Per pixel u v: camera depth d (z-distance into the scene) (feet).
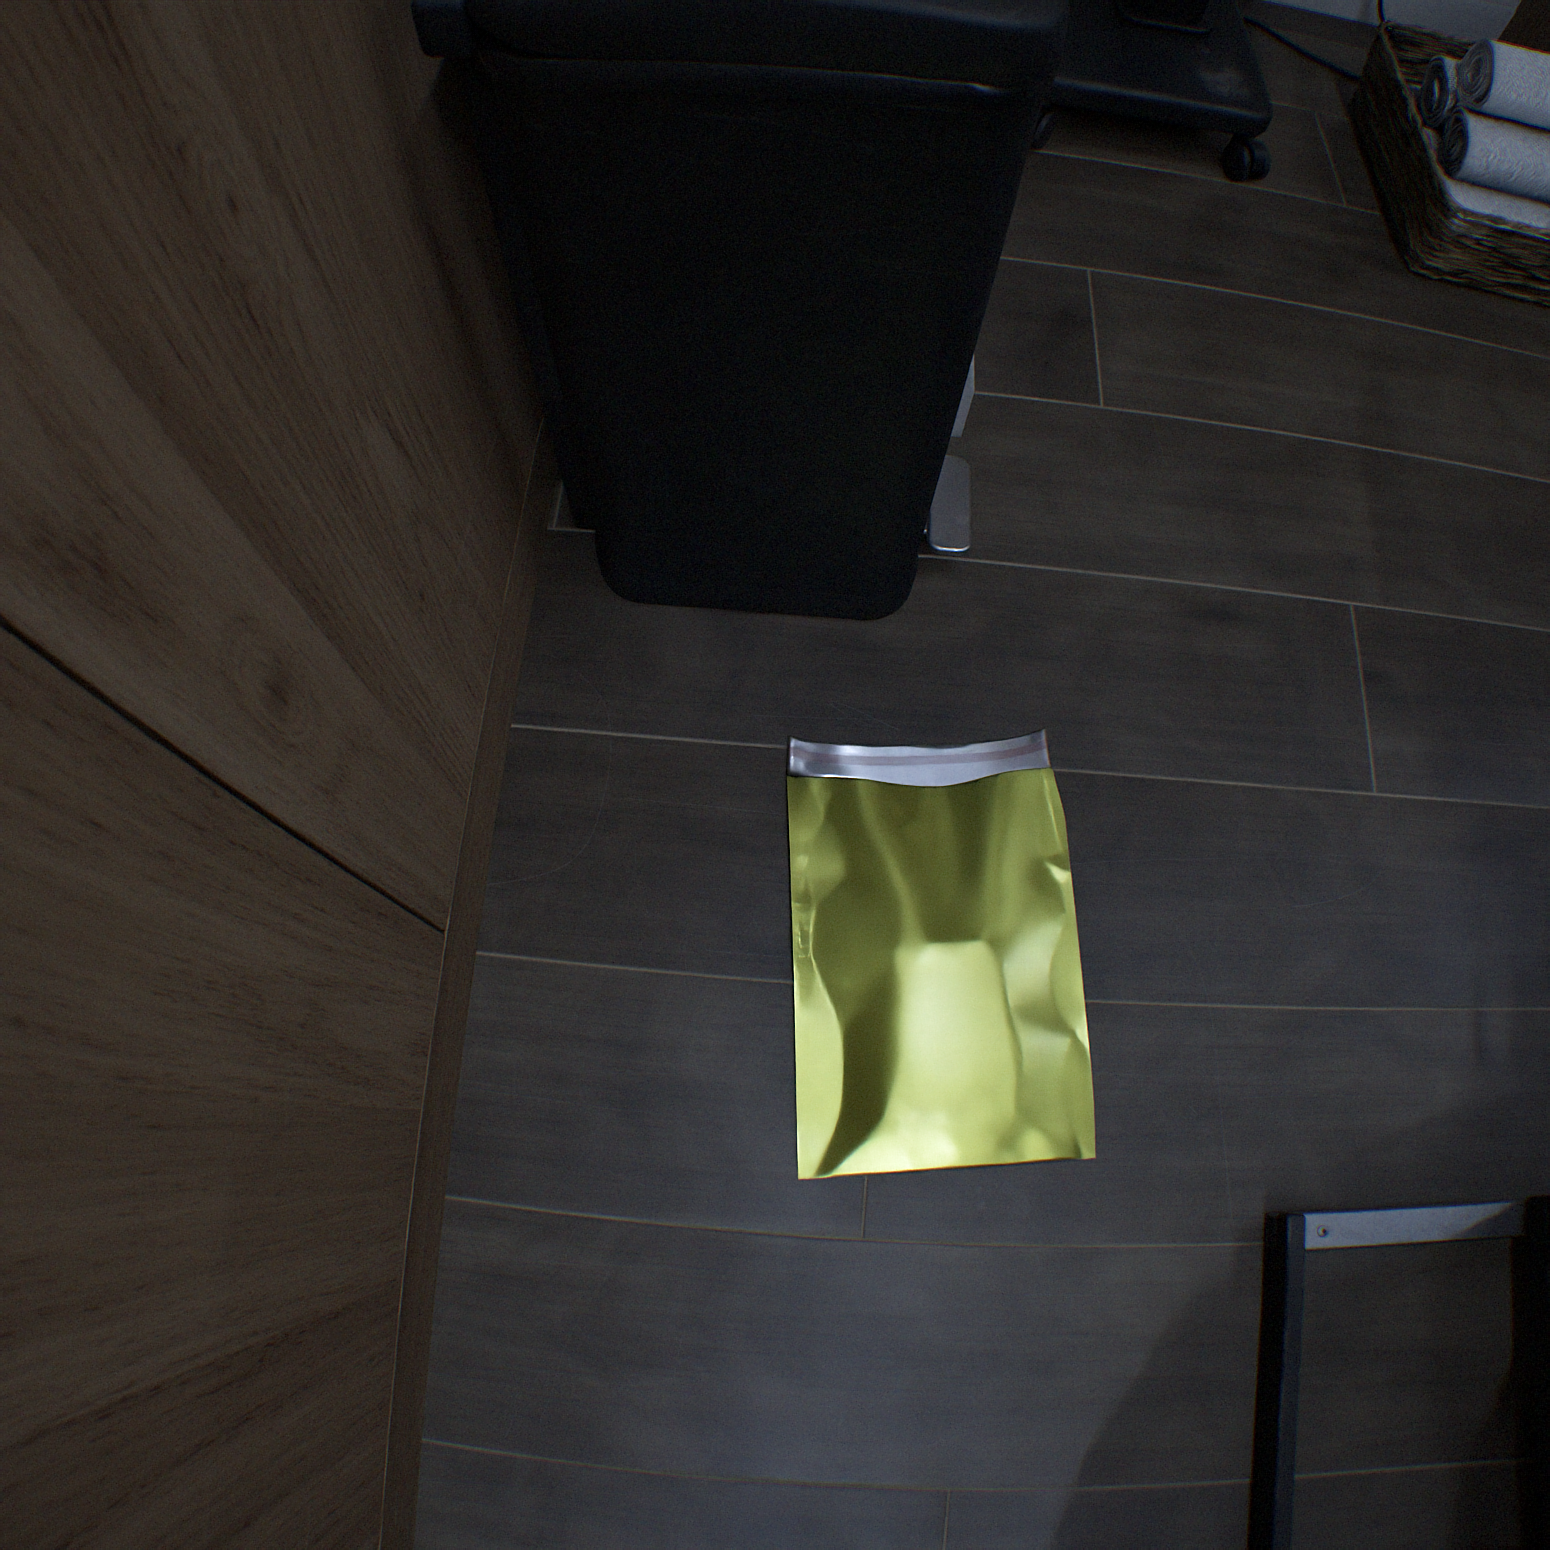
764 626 3.063
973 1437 2.326
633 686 2.992
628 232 1.743
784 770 2.916
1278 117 3.970
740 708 2.975
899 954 2.705
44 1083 0.966
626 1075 2.630
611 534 2.762
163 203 1.036
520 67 1.416
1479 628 3.123
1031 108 1.485
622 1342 2.400
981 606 3.099
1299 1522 2.228
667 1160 2.560
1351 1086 2.631
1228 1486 2.268
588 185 1.644
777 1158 2.567
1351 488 3.291
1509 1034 2.673
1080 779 2.922
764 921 2.773
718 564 2.842
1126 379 3.410
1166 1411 2.342
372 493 1.796
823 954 2.727
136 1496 1.082
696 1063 2.645
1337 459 3.330
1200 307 3.541
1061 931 2.761
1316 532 3.225
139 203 0.992
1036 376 3.399
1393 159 3.685
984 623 3.080
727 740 2.943
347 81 1.427
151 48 0.946
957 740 2.955
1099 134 3.856
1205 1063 2.656
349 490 1.695
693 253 1.784
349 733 1.797
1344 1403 2.334
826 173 1.592
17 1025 0.924
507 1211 2.504
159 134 0.998
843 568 2.809
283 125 1.268
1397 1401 2.330
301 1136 1.648
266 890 1.507
